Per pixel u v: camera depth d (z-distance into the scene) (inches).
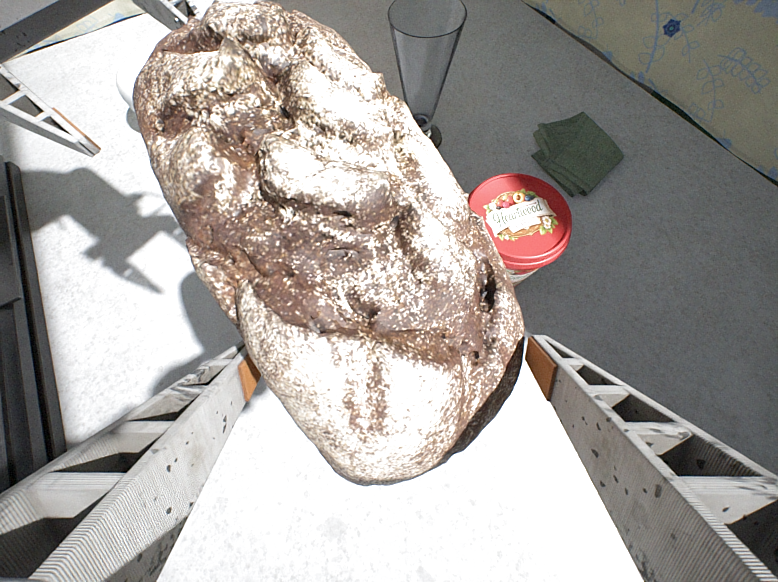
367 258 3.15
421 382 2.89
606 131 20.46
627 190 18.66
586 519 12.70
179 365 15.64
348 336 2.81
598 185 18.87
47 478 2.01
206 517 13.18
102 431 2.39
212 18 3.63
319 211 3.00
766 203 17.99
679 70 20.05
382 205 3.05
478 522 12.79
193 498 2.55
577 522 12.68
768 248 16.93
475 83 22.60
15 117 4.87
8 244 16.55
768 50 16.43
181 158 2.94
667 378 14.62
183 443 2.44
